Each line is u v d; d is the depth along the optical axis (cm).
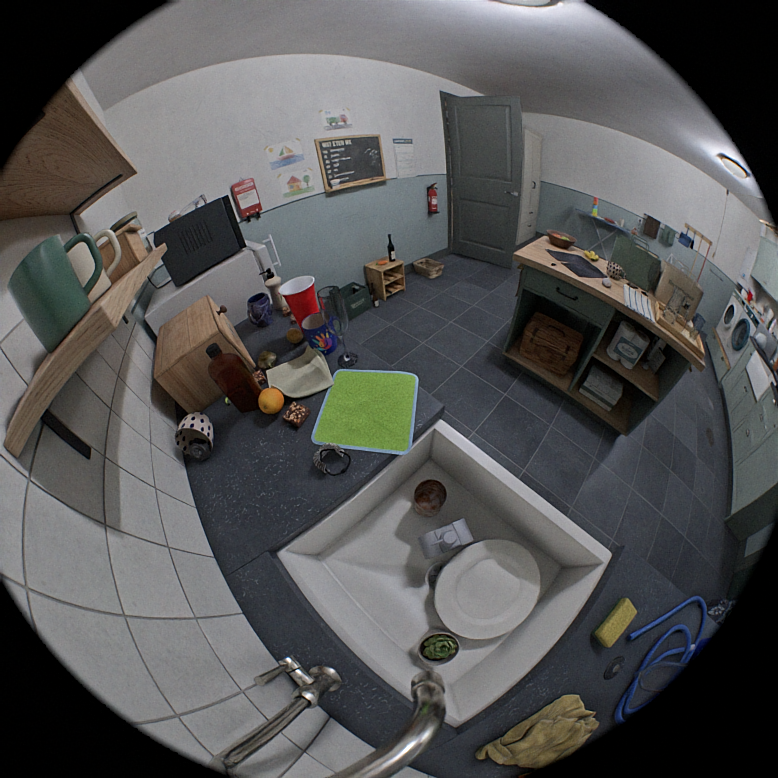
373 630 34.7
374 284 251.8
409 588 44.7
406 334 212.8
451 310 229.4
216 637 16.4
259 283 92.6
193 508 40.4
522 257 112.1
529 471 118.7
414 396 56.2
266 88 82.2
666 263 67.2
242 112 87.9
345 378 62.8
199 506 42.2
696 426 86.3
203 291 77.5
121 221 27.1
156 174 79.7
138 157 61.4
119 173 24.7
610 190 199.8
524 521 43.5
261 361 68.0
